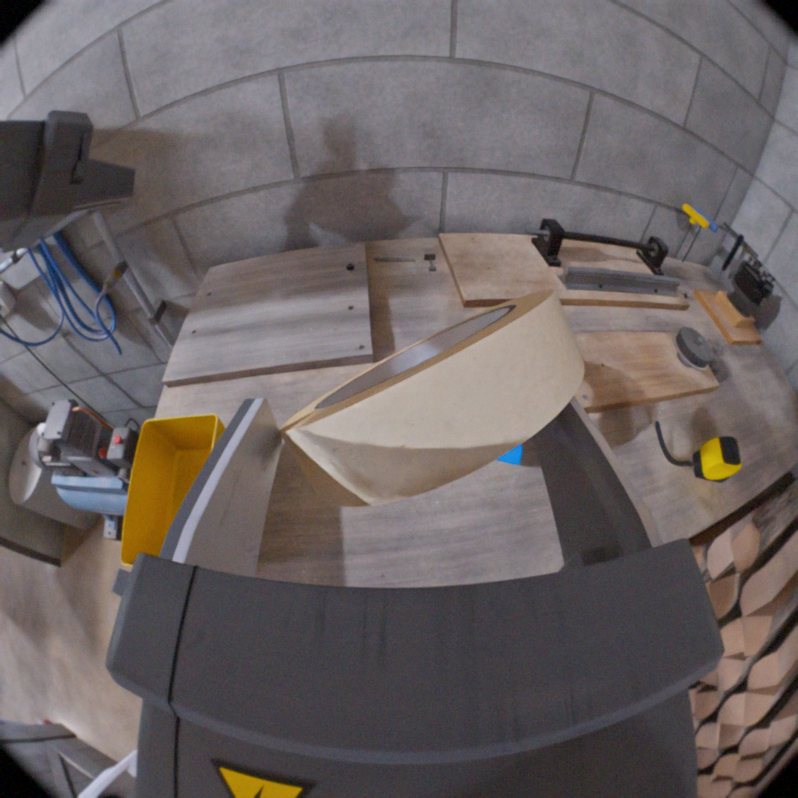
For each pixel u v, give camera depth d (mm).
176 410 377
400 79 330
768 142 252
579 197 514
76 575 851
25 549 651
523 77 322
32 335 524
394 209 530
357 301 455
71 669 557
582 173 468
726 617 364
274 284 484
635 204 513
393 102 363
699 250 598
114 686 599
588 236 498
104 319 583
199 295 481
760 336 490
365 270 496
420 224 562
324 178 461
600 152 425
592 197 511
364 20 239
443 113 383
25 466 695
